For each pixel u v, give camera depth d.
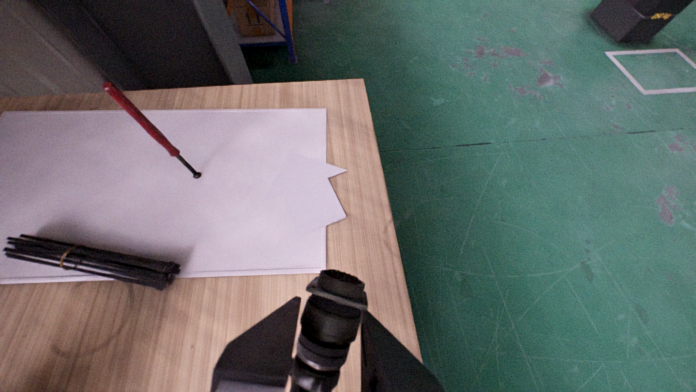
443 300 1.059
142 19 0.876
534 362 0.964
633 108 1.619
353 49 1.833
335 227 0.329
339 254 0.313
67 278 0.290
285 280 0.297
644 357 0.981
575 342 0.999
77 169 0.358
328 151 0.386
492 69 1.766
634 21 1.828
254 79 1.660
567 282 1.105
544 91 1.673
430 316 1.029
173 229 0.320
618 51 1.895
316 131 0.401
